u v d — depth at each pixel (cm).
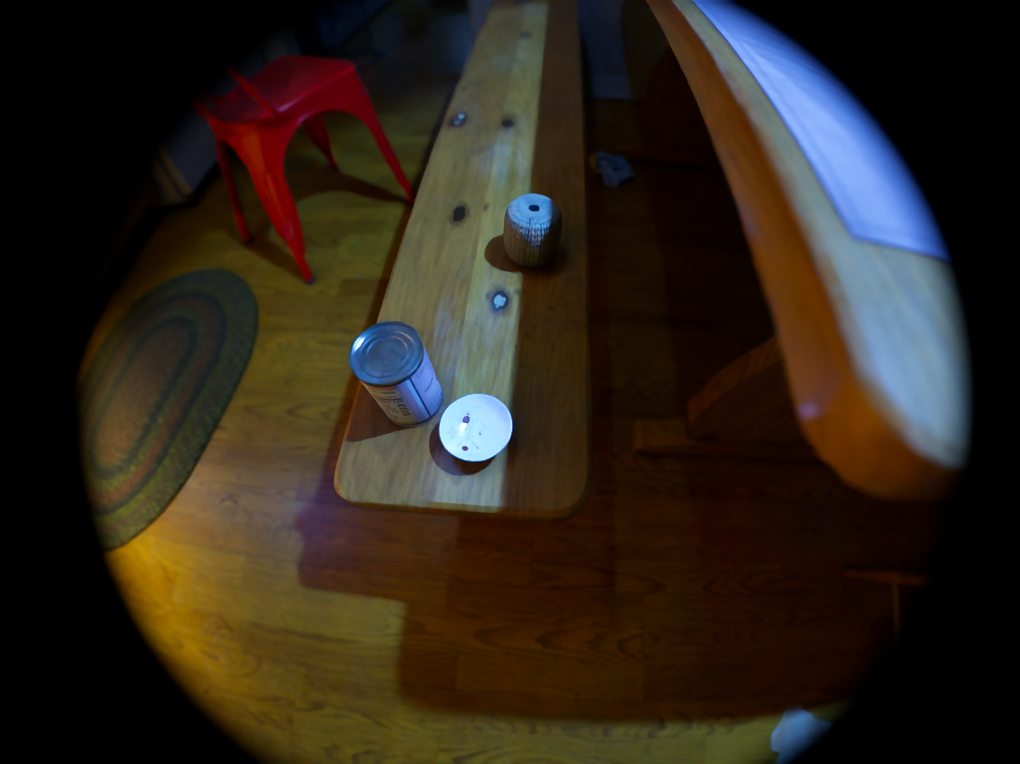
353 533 80.8
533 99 74.7
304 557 78.4
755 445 81.8
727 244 118.6
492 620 73.6
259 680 67.4
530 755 63.1
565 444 42.0
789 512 82.0
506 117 71.3
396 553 79.1
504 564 78.2
